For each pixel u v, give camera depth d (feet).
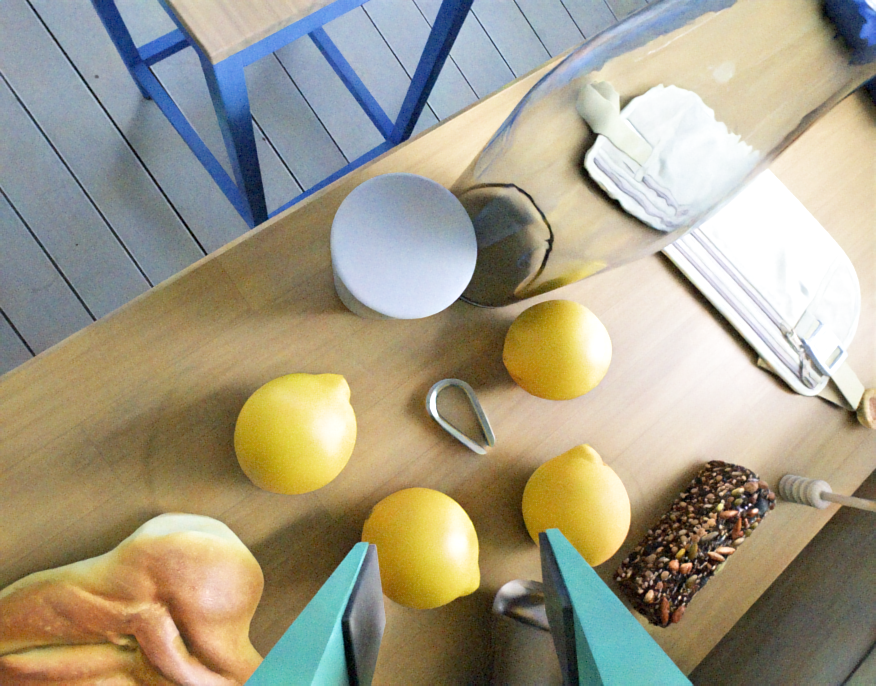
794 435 1.261
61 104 3.609
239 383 0.955
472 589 0.875
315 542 0.962
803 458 1.262
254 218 3.039
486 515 1.049
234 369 0.955
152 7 3.824
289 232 1.003
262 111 3.956
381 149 3.702
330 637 0.309
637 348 1.172
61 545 0.861
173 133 3.778
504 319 1.098
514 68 4.542
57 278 3.503
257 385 0.963
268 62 4.002
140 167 3.701
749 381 1.242
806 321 1.259
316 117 4.058
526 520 0.968
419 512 0.844
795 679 1.257
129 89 3.730
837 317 1.299
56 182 3.557
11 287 3.430
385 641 0.977
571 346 0.902
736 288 1.225
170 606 0.768
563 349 0.902
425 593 0.812
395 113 4.224
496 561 1.045
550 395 0.954
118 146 3.677
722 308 1.208
